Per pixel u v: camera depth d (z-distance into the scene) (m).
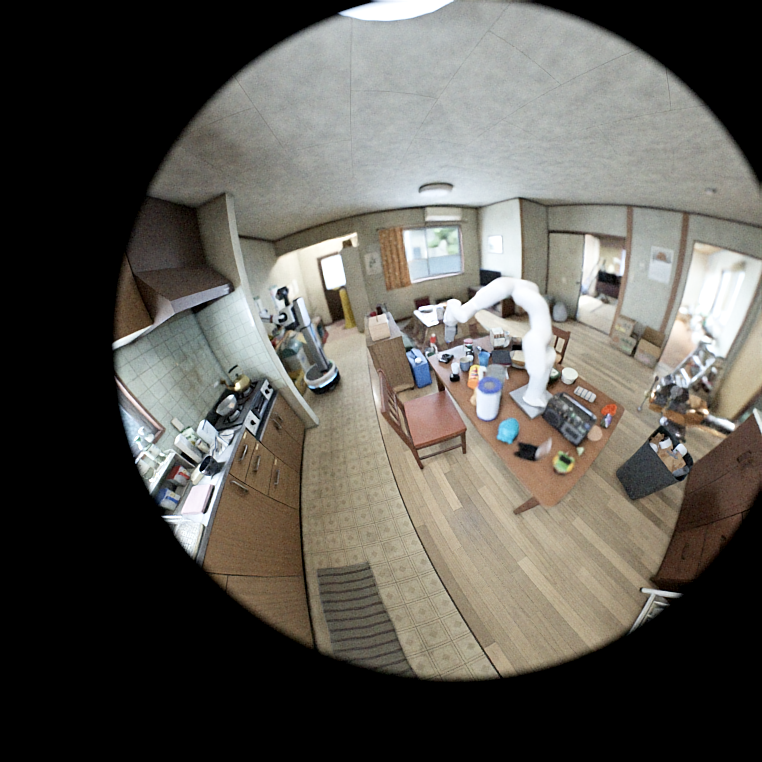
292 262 2.717
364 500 0.870
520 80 0.227
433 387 2.016
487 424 0.787
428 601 0.273
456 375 1.085
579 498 0.735
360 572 0.371
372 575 0.373
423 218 3.134
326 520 0.643
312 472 0.978
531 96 0.314
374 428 1.513
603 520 0.517
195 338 0.433
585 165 0.889
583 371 1.929
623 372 1.734
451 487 1.018
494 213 3.115
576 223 2.413
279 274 2.129
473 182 1.830
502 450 0.654
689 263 0.896
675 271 1.139
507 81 0.246
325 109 0.254
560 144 0.698
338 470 1.061
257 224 1.004
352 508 0.790
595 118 0.313
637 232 1.484
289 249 2.097
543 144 0.760
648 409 1.134
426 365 1.930
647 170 0.511
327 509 0.726
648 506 0.416
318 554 0.390
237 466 0.343
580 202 2.067
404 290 3.621
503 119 0.549
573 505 0.706
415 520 0.779
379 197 1.936
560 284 3.316
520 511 0.679
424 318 2.855
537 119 0.489
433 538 0.665
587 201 1.911
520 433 0.715
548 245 3.228
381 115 0.438
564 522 0.620
